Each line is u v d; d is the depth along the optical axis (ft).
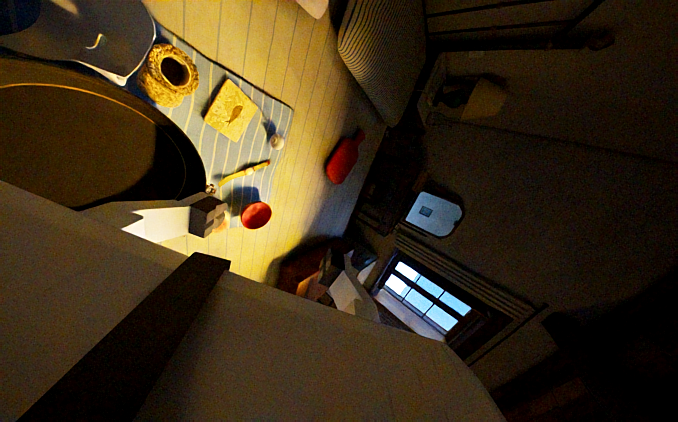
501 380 5.828
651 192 3.562
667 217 3.447
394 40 1.816
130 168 1.049
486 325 6.012
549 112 3.595
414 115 4.188
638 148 3.426
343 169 2.836
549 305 4.901
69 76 0.692
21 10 0.589
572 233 4.478
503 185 5.375
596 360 3.293
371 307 0.238
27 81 0.653
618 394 2.725
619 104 2.648
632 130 3.040
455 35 2.726
